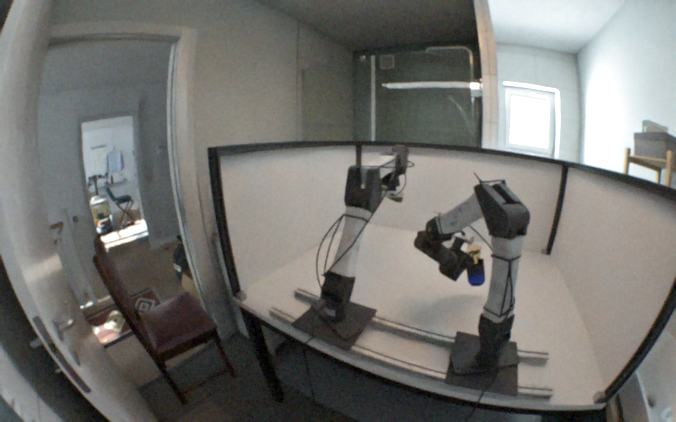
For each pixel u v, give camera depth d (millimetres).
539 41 1270
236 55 1212
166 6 685
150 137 2500
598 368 316
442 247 659
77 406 203
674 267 136
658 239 213
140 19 599
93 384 220
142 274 2129
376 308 779
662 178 390
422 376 483
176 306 1071
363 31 1826
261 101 1496
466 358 483
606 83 807
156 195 2755
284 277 967
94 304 1381
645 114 457
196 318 1021
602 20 523
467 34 1597
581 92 1260
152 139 2536
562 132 1523
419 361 544
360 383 987
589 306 508
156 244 2816
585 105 1231
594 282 517
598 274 502
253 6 1168
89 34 391
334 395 917
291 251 1099
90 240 1854
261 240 921
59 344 162
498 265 432
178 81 935
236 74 1260
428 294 841
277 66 1533
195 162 1170
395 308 775
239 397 1023
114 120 3522
